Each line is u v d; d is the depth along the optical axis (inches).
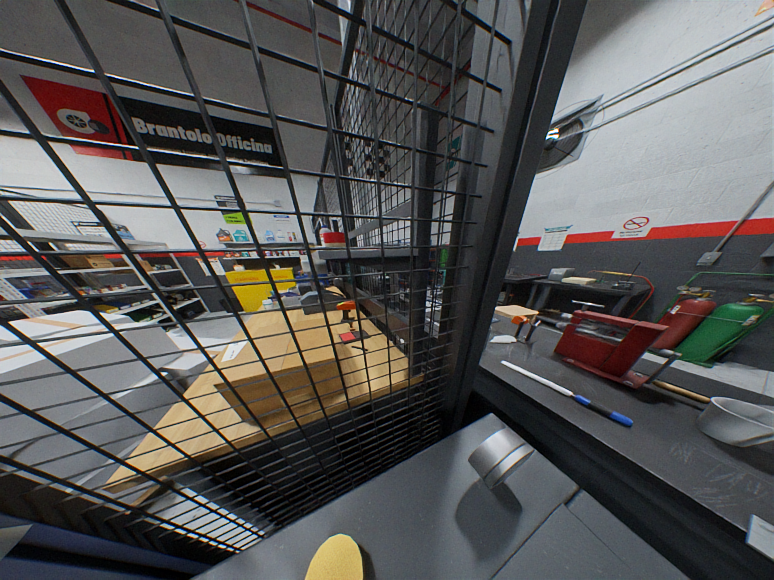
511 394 23.71
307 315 49.07
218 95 99.96
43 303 58.38
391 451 34.37
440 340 21.61
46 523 8.31
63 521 8.77
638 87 67.55
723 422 14.86
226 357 29.50
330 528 10.31
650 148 68.45
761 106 51.59
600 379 22.82
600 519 10.33
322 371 18.44
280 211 7.26
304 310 48.46
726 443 15.09
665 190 67.86
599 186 81.88
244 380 15.70
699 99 58.66
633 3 64.43
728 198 58.48
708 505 11.56
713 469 13.39
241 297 132.30
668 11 59.54
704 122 58.85
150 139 97.17
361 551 9.48
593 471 18.20
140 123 93.79
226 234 121.11
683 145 62.79
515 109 8.77
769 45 49.13
